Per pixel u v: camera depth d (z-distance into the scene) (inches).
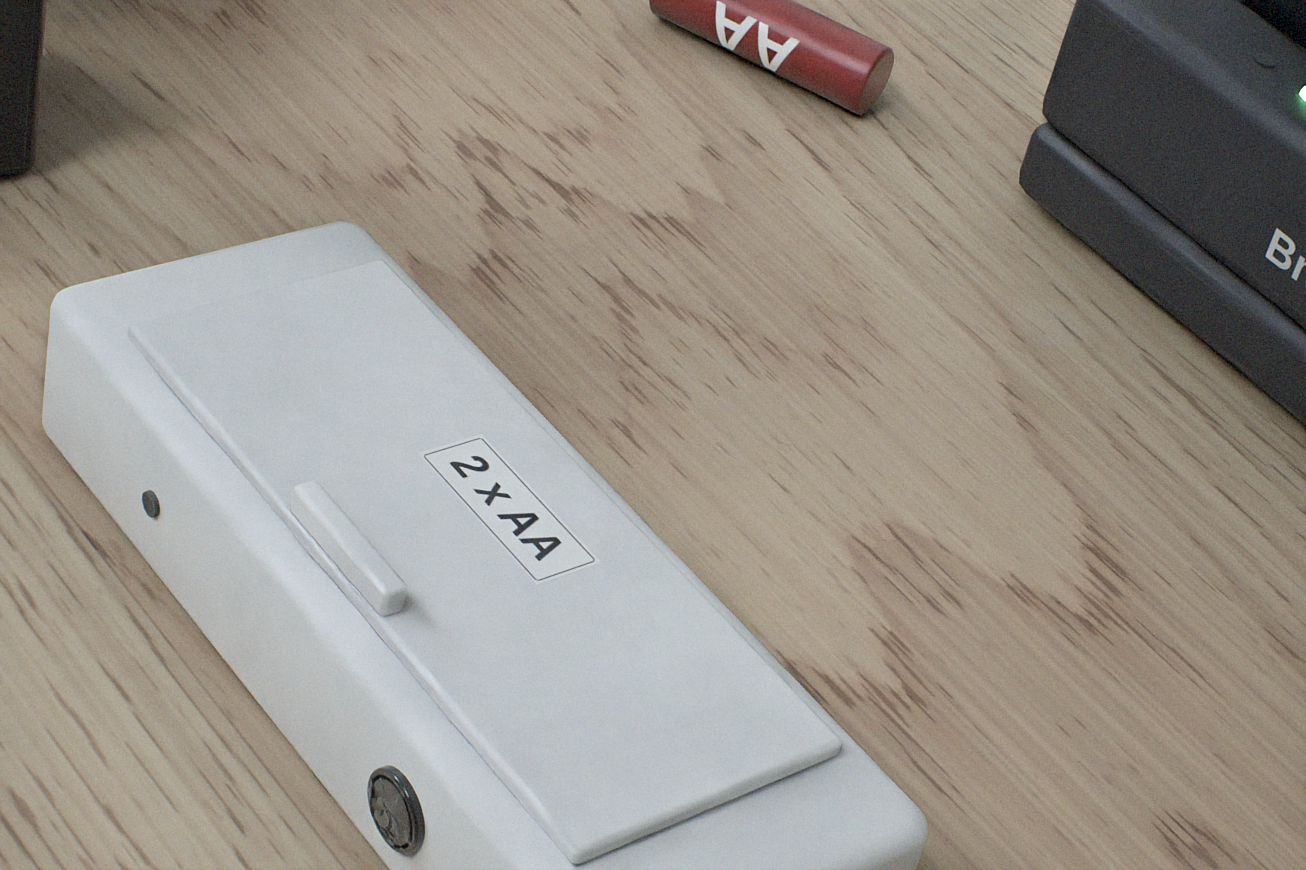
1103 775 16.51
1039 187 20.93
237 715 15.45
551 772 13.96
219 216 19.02
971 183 21.32
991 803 16.13
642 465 17.87
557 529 15.39
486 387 16.25
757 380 18.83
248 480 15.40
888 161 21.32
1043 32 23.41
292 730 15.21
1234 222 19.49
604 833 13.71
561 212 19.90
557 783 13.91
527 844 13.73
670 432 18.20
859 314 19.67
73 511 16.46
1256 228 19.33
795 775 14.49
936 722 16.57
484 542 15.19
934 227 20.74
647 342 18.90
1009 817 16.07
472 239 19.42
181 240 18.72
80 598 15.91
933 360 19.42
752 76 21.89
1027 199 21.31
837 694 16.58
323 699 14.82
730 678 14.76
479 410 16.07
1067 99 20.47
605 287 19.30
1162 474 18.94
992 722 16.67
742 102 21.56
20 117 18.51
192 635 15.86
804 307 19.60
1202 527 18.57
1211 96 19.36
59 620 15.74
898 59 22.56
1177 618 17.78
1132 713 16.99
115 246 18.52
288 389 15.86
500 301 18.92
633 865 13.77
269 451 15.41
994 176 21.47
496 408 16.12
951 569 17.70
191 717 15.37
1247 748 16.95
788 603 17.12
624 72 21.54
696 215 20.22
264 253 17.04
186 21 20.83
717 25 21.77
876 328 19.58
